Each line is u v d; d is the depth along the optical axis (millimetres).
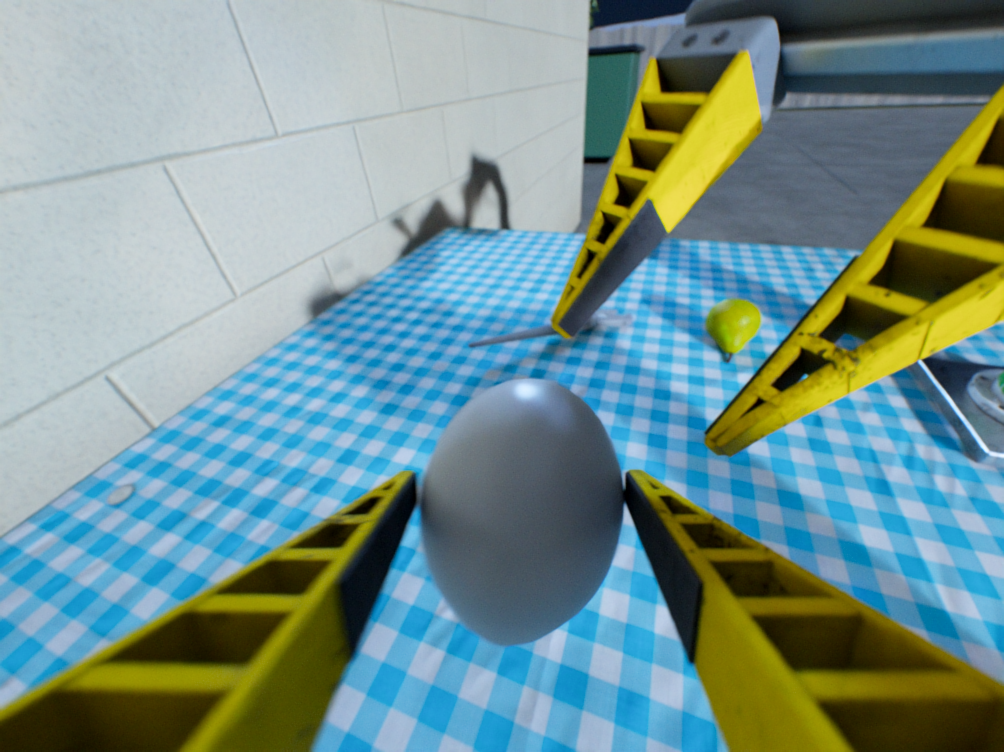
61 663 293
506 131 1569
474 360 576
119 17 446
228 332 628
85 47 424
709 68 129
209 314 596
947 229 84
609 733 245
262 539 367
